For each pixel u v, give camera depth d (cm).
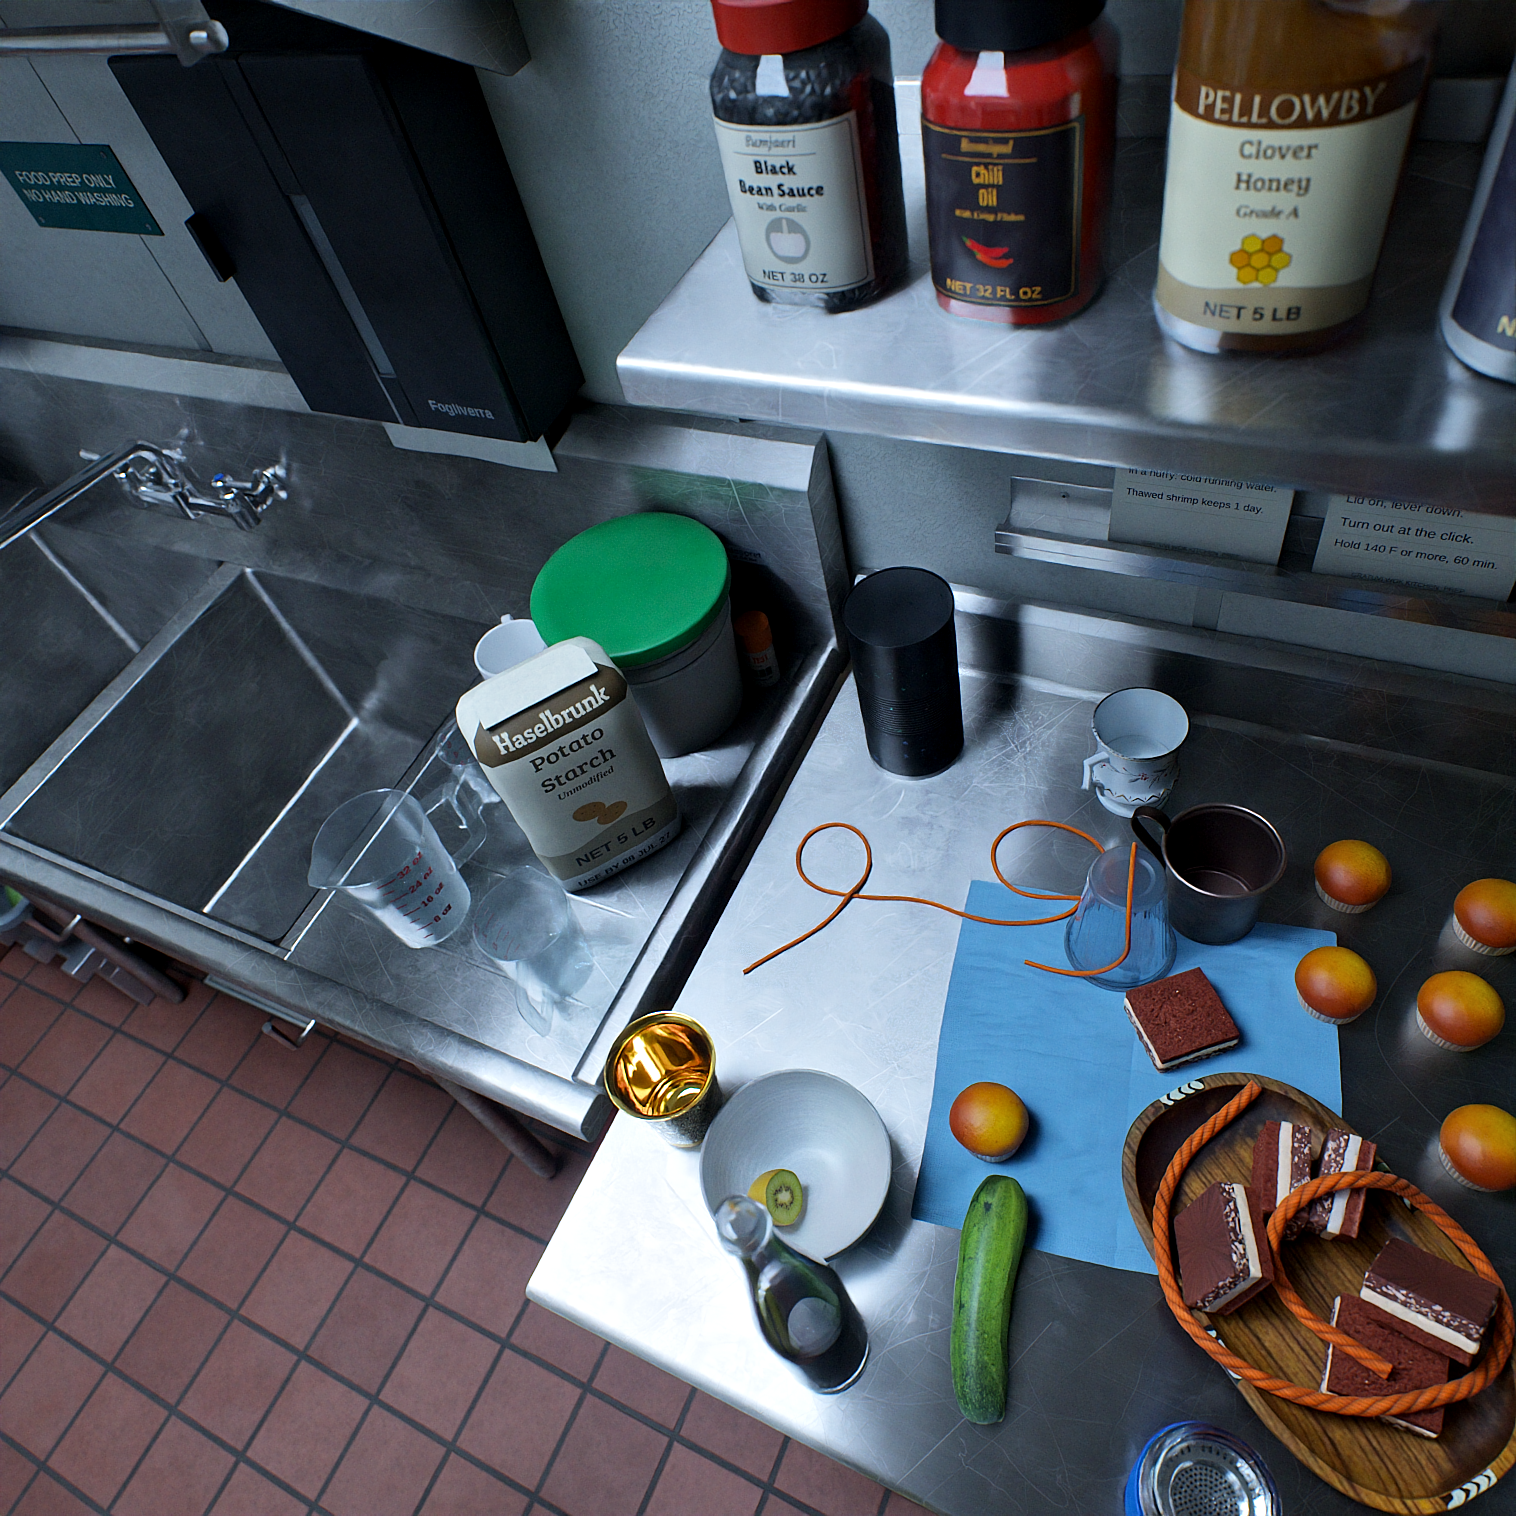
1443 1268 76.7
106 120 118.4
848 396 65.3
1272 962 96.6
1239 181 52.6
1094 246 62.2
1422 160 67.1
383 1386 175.8
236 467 151.4
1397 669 99.9
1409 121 50.2
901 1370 83.7
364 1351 179.5
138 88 96.6
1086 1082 93.2
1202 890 91.5
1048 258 60.8
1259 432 56.3
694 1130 92.7
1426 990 89.1
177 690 154.5
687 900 109.5
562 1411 168.7
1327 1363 76.6
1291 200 52.3
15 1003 235.3
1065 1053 94.8
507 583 144.7
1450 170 66.0
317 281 106.0
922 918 105.7
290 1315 185.2
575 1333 174.9
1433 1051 89.8
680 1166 96.1
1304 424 55.7
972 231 61.1
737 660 122.7
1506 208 50.0
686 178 93.9
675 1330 88.4
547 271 108.4
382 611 151.8
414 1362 177.0
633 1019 103.2
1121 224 69.3
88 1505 173.8
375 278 102.3
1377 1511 73.5
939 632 100.0
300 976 113.1
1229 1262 75.7
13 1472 178.9
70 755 143.3
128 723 149.1
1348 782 105.5
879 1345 85.0
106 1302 192.7
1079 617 110.9
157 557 169.7
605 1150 98.2
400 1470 168.2
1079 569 108.8
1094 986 98.4
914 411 64.0
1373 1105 88.3
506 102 95.7
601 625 110.6
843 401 65.7
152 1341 187.1
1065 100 54.8
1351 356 58.0
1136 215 69.6
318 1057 213.4
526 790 101.1
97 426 159.3
